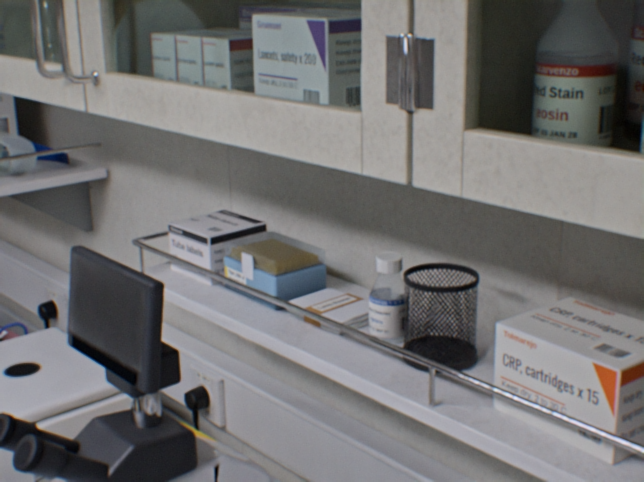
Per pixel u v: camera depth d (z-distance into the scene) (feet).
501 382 2.956
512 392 2.765
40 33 3.531
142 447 3.104
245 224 4.292
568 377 2.729
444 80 2.205
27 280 6.706
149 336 2.881
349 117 2.483
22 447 2.881
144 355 2.903
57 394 4.687
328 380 4.531
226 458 3.407
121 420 3.268
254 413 4.761
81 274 3.181
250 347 4.997
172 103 3.134
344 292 4.074
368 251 4.119
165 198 5.357
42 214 6.716
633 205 1.892
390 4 2.288
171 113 3.151
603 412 2.650
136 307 2.918
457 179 2.237
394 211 3.942
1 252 6.997
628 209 1.902
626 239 3.122
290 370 4.758
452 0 2.139
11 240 7.265
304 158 2.661
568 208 2.013
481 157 2.167
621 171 1.897
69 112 6.062
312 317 3.403
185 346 5.229
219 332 5.205
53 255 6.715
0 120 5.979
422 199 3.803
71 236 6.420
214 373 4.982
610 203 1.931
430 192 3.762
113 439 3.150
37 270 6.567
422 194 3.798
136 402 3.199
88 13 3.446
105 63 3.440
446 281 3.441
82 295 3.185
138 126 5.425
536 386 2.838
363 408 4.369
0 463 4.459
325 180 4.244
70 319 3.265
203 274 4.213
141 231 5.652
